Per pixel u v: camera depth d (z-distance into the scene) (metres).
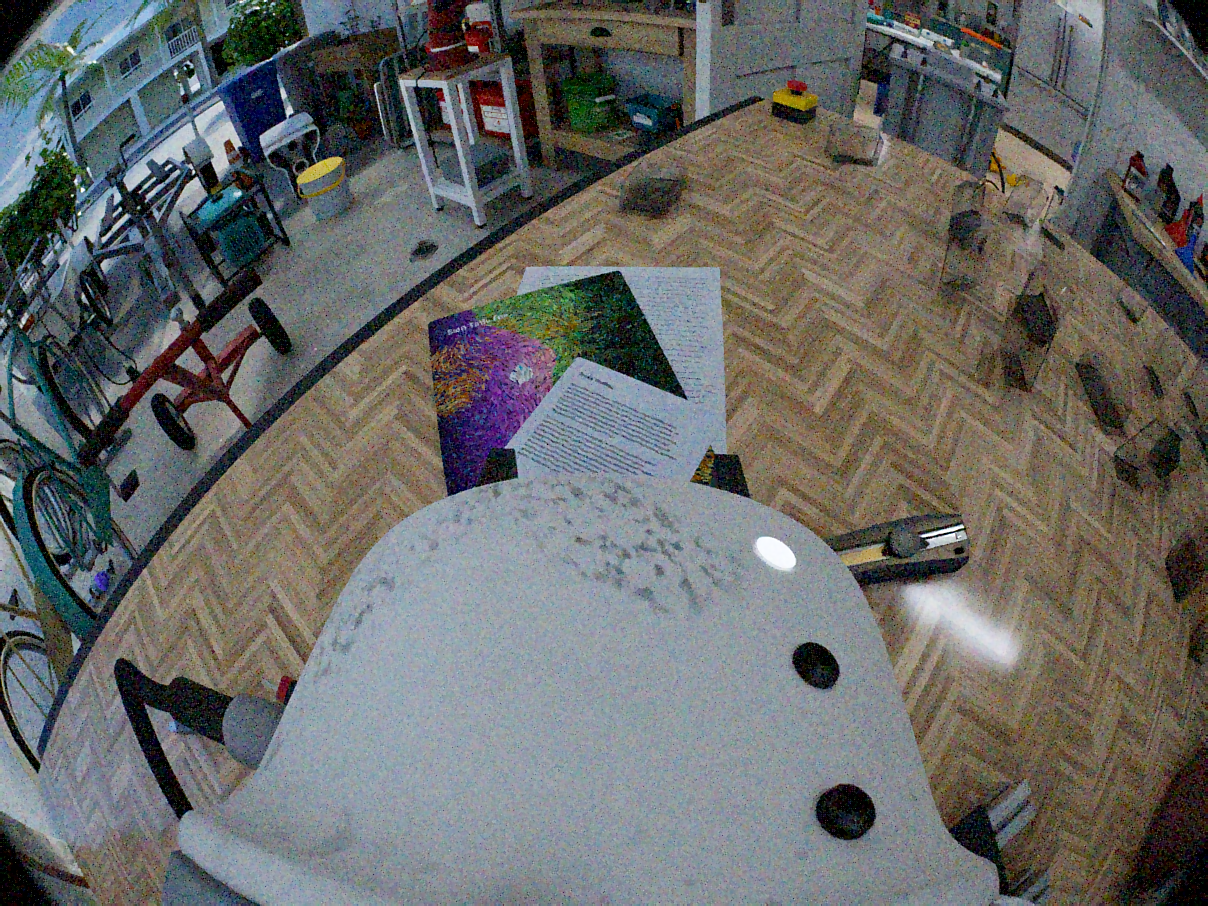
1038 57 2.114
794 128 0.792
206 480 0.446
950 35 2.867
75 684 0.295
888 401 0.445
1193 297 0.526
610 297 0.534
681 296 0.530
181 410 1.381
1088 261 0.601
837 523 0.384
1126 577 0.312
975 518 0.373
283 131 2.211
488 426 0.453
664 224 0.608
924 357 0.473
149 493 1.383
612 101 1.897
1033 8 1.699
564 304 0.532
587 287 0.545
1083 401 0.432
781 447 0.425
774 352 0.483
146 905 0.151
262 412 1.535
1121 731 0.228
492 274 0.572
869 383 0.457
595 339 0.501
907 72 1.130
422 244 1.965
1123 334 0.497
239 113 2.605
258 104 2.693
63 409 1.096
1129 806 0.170
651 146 0.747
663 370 0.475
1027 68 2.312
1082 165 0.920
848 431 0.430
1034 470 0.392
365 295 1.815
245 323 1.831
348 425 0.466
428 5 1.261
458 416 0.461
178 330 1.906
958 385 0.452
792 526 0.059
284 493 0.429
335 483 0.431
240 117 2.640
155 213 1.911
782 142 0.751
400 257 1.931
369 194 2.317
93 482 1.038
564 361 0.488
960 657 0.313
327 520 0.411
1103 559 0.329
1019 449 0.406
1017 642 0.309
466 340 0.514
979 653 0.311
